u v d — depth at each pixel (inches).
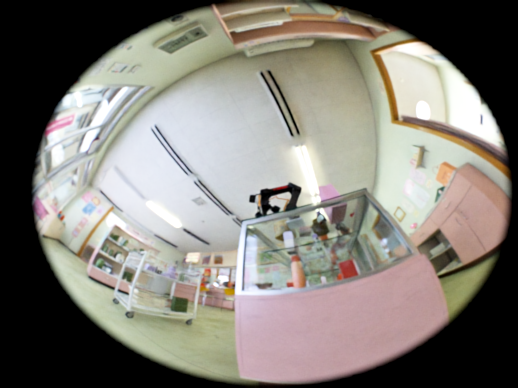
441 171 24.54
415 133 36.00
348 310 7.32
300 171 87.35
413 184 51.67
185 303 31.32
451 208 19.74
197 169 81.11
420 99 39.05
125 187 84.40
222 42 18.16
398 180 64.76
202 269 162.40
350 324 5.66
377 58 19.35
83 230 48.67
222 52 26.69
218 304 97.85
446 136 19.48
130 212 110.30
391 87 30.81
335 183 96.11
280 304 10.36
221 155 75.79
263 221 23.45
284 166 84.11
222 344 11.31
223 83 45.08
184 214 113.40
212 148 71.93
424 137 31.85
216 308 84.55
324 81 45.64
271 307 10.22
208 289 102.52
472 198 10.35
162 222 123.27
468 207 12.01
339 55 30.66
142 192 90.68
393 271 8.78
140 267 24.47
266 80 44.42
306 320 7.76
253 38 15.84
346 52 27.79
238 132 66.57
